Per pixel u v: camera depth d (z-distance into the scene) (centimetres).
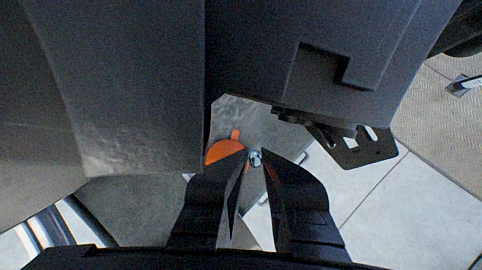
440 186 117.8
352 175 117.5
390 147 12.9
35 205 33.6
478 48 9.6
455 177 118.1
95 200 37.2
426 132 122.1
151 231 36.4
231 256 5.6
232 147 35.8
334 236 5.7
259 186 38.2
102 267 5.4
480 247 113.4
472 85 120.9
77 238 109.2
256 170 38.7
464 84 122.8
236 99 41.2
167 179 38.0
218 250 5.7
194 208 6.8
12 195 33.8
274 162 9.9
